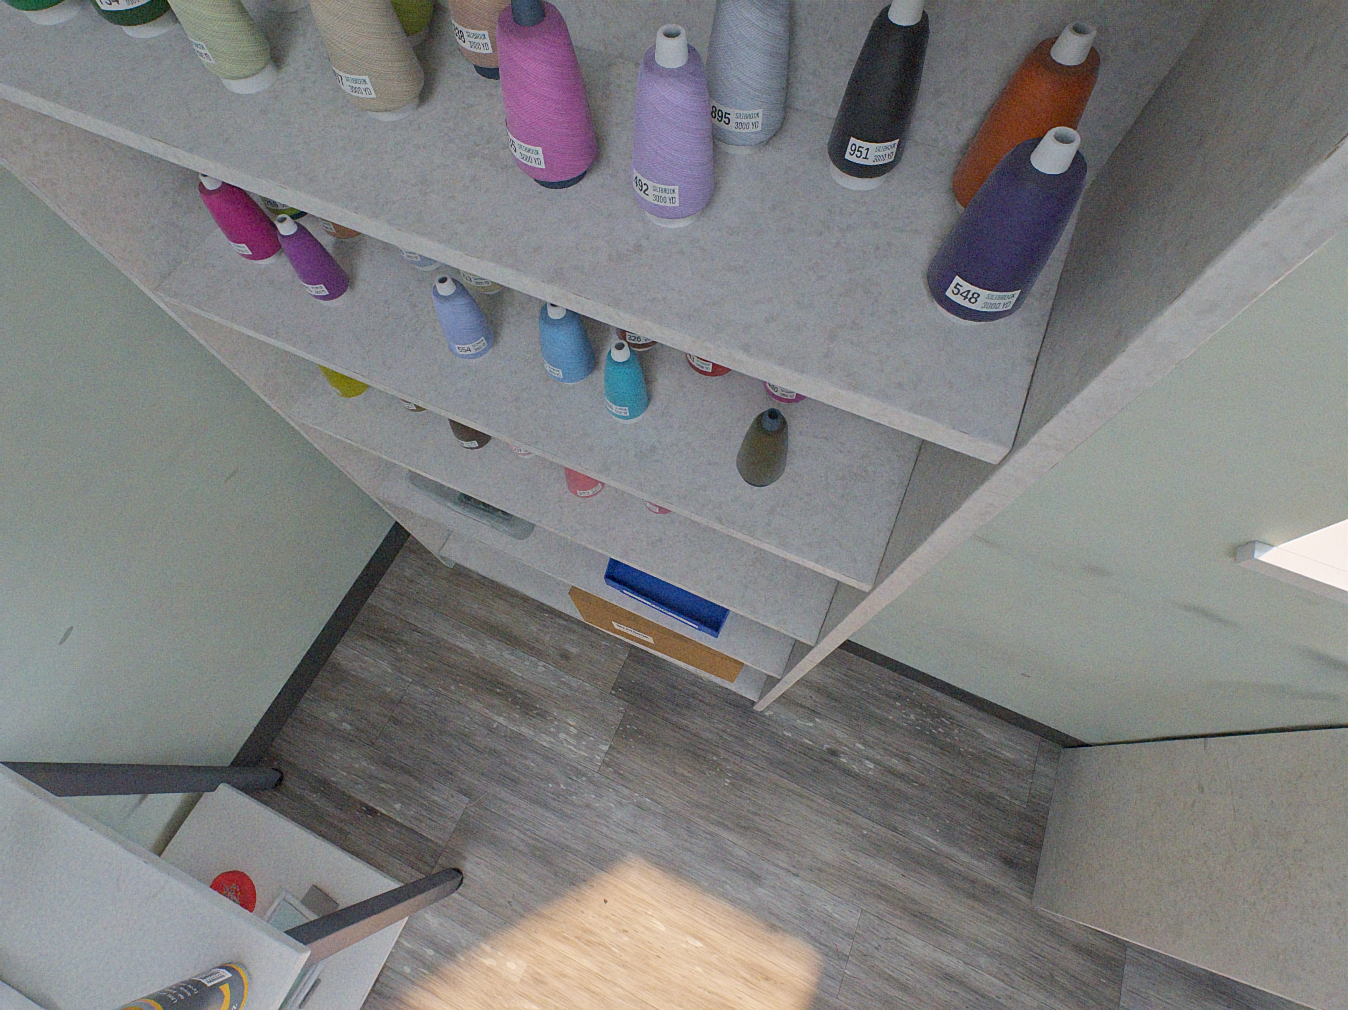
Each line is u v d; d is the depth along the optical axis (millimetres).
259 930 821
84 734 1119
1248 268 223
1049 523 812
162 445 1043
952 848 1495
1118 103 393
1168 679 1042
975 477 415
